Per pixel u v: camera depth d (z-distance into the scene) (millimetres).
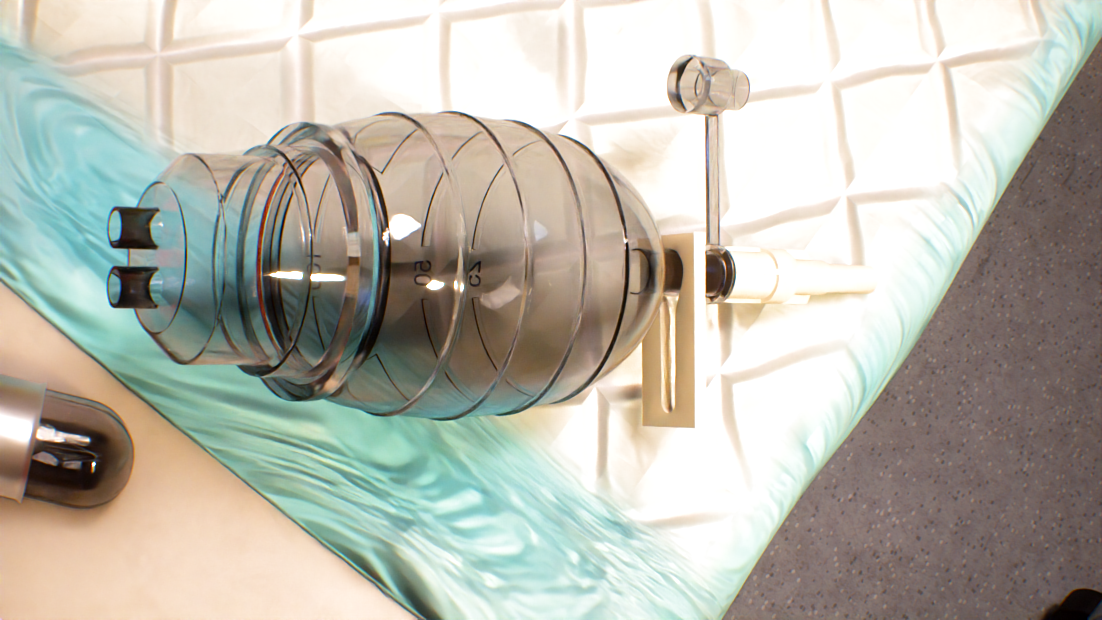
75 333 227
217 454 226
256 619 220
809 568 1231
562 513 234
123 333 229
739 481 241
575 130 259
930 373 1320
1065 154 1442
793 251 247
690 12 273
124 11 248
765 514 243
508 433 237
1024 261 1385
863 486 1267
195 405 227
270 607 221
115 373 227
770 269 239
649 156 260
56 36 243
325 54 253
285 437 229
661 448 241
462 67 258
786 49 275
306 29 254
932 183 270
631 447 241
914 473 1282
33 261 229
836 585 1231
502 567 229
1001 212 1398
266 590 222
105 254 232
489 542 230
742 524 240
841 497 1259
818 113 271
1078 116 1463
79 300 229
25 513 218
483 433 236
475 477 233
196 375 229
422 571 226
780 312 254
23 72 240
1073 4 294
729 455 242
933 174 271
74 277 230
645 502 237
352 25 256
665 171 260
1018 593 1265
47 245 231
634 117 262
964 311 1350
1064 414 1338
